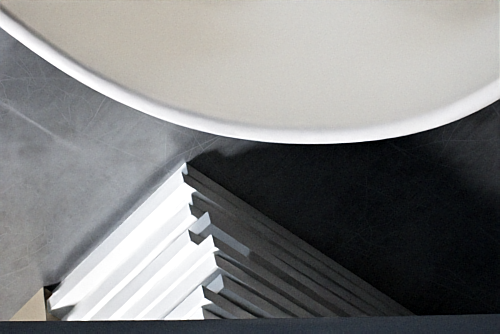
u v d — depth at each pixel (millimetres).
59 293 295
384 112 201
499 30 209
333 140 197
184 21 221
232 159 289
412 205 306
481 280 324
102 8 213
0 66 264
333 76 211
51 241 293
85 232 293
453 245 316
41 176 282
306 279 290
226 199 290
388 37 219
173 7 224
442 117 197
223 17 225
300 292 281
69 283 294
